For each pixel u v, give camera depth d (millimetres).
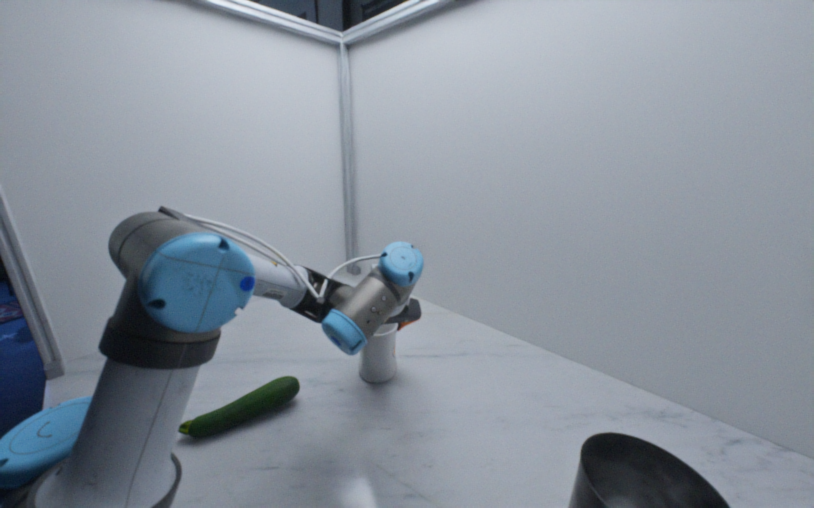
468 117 771
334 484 443
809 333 456
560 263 687
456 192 841
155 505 232
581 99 596
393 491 434
